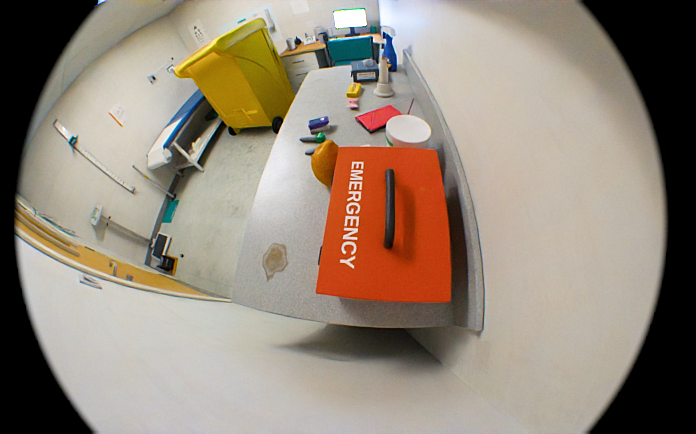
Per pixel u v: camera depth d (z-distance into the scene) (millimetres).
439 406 148
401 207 279
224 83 1305
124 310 208
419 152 317
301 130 564
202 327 385
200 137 2036
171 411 62
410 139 363
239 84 1317
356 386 240
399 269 244
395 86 611
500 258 199
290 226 427
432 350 402
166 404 67
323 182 420
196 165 1847
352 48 1342
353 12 1250
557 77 52
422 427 111
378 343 558
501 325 165
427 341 460
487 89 182
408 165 308
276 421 120
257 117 1719
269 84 1530
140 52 701
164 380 104
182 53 1392
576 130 56
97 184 786
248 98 1488
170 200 1948
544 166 111
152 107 1325
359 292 240
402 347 496
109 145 854
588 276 51
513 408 71
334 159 371
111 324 123
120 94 752
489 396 124
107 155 859
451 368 267
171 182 1947
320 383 244
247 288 382
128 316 198
